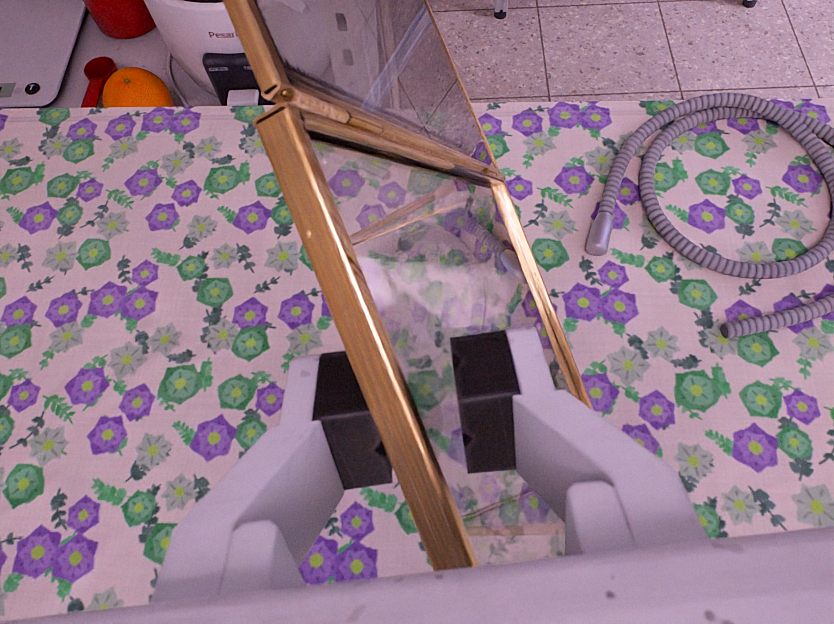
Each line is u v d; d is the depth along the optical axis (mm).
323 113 96
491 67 1449
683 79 1405
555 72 1433
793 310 364
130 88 674
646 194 405
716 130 437
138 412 365
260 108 467
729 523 323
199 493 343
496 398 90
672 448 342
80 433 361
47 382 377
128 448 356
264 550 73
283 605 60
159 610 61
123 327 391
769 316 363
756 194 412
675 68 1420
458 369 95
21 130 468
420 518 89
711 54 1434
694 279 386
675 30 1474
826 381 354
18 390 375
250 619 59
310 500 92
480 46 1481
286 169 87
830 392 351
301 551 92
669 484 73
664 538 67
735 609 53
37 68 770
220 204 429
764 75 1398
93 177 445
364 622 57
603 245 386
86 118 471
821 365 358
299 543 91
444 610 57
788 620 52
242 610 60
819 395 351
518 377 92
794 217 403
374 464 98
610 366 364
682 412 350
